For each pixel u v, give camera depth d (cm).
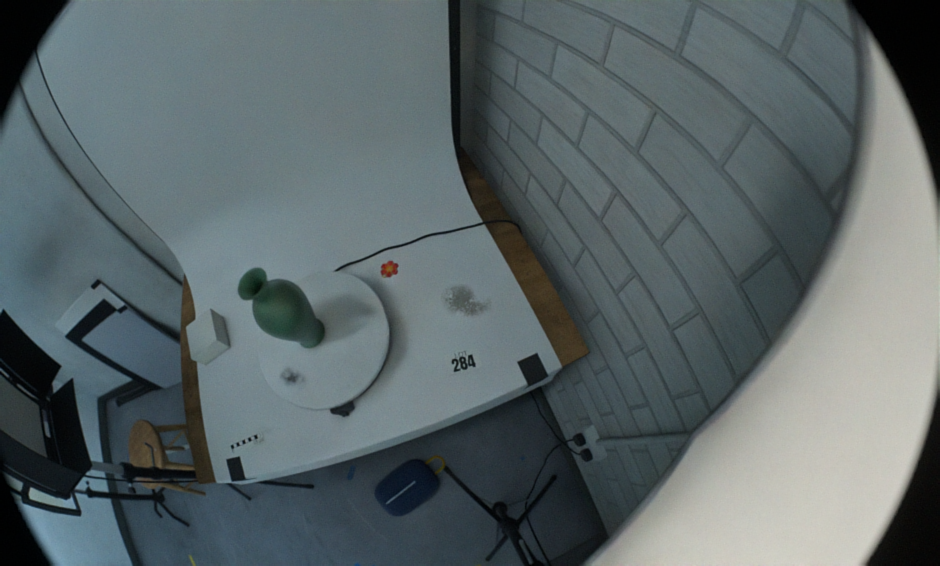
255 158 55.3
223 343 59.5
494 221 75.9
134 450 67.8
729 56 16.3
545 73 48.1
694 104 24.6
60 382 66.8
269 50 36.8
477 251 73.5
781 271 21.2
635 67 29.7
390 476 108.8
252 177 58.9
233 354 61.6
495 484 113.1
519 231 76.3
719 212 28.2
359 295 61.9
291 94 47.3
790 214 18.1
